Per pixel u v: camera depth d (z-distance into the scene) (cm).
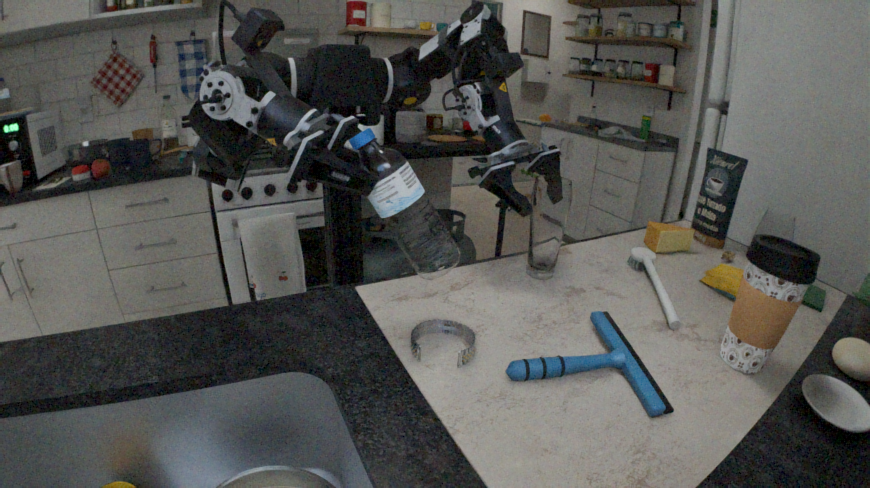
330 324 46.5
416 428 32.8
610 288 56.4
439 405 35.1
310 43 176.2
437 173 236.8
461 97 58.9
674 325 46.0
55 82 125.2
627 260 64.5
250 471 36.4
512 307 51.1
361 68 72.0
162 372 35.4
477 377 38.8
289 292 151.7
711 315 49.3
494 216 357.5
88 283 119.1
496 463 29.1
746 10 73.1
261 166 141.8
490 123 57.3
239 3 153.1
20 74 114.8
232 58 162.3
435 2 194.4
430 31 180.8
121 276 125.1
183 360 37.7
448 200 247.5
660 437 30.5
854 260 61.1
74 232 111.7
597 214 265.0
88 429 31.9
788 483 23.6
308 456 46.2
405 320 47.6
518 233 322.0
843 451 25.1
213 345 40.7
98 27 121.7
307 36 174.1
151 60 142.2
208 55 156.5
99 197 112.0
